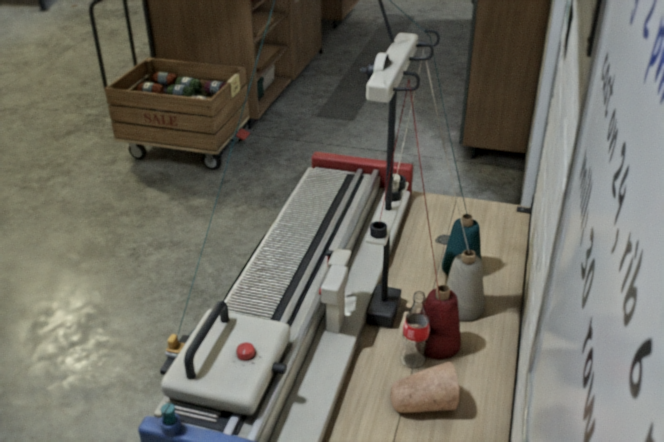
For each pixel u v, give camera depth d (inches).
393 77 44.96
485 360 55.81
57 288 109.78
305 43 174.54
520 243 69.02
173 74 146.44
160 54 150.60
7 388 92.43
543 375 26.91
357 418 51.06
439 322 54.22
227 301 57.47
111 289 109.48
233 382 47.44
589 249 19.03
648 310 11.00
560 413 19.97
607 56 21.53
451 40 202.47
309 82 177.45
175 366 48.72
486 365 55.35
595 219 18.85
